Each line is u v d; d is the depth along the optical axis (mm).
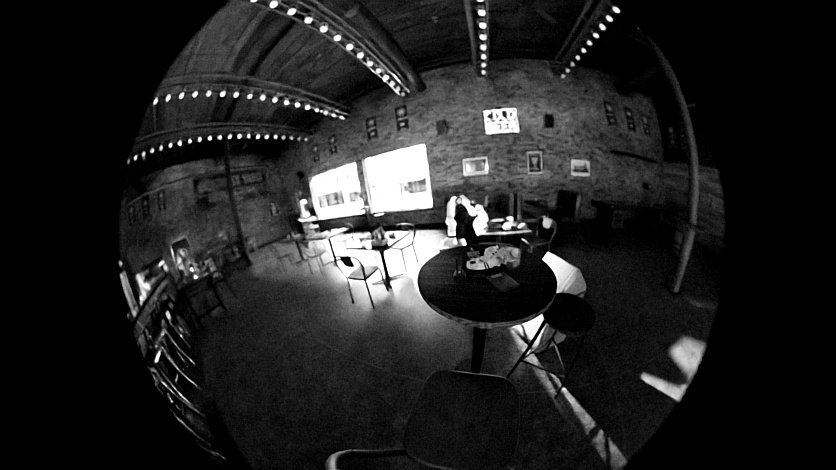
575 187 3845
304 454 350
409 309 1951
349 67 3171
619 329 838
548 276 573
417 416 380
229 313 1726
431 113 4552
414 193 5810
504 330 1415
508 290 553
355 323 1778
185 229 2779
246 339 1301
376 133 5303
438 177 5214
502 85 3560
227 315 1661
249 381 770
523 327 1285
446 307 528
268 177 7274
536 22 1311
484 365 1105
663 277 876
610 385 458
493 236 4056
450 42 2667
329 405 819
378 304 2105
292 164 7245
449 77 3935
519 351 1148
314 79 3063
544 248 2933
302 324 1741
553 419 502
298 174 6860
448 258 892
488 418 336
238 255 5541
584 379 653
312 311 2008
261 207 7030
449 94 4161
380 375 1133
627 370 445
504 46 2568
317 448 439
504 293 542
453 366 1161
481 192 4936
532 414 608
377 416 782
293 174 7440
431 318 1759
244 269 3899
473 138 4456
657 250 1439
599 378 577
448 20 1859
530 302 469
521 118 3772
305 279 3000
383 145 5412
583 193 3791
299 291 2549
